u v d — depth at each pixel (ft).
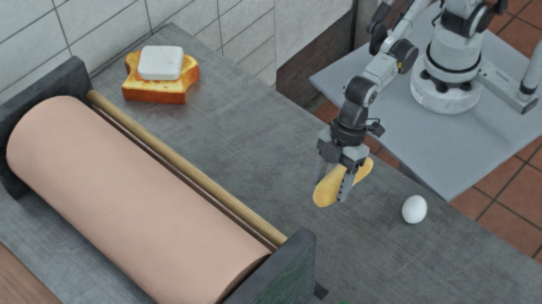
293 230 4.159
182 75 4.755
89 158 3.720
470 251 4.044
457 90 4.667
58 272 4.038
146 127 4.657
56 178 3.751
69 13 4.510
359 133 3.676
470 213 7.630
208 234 3.430
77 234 4.184
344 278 3.965
